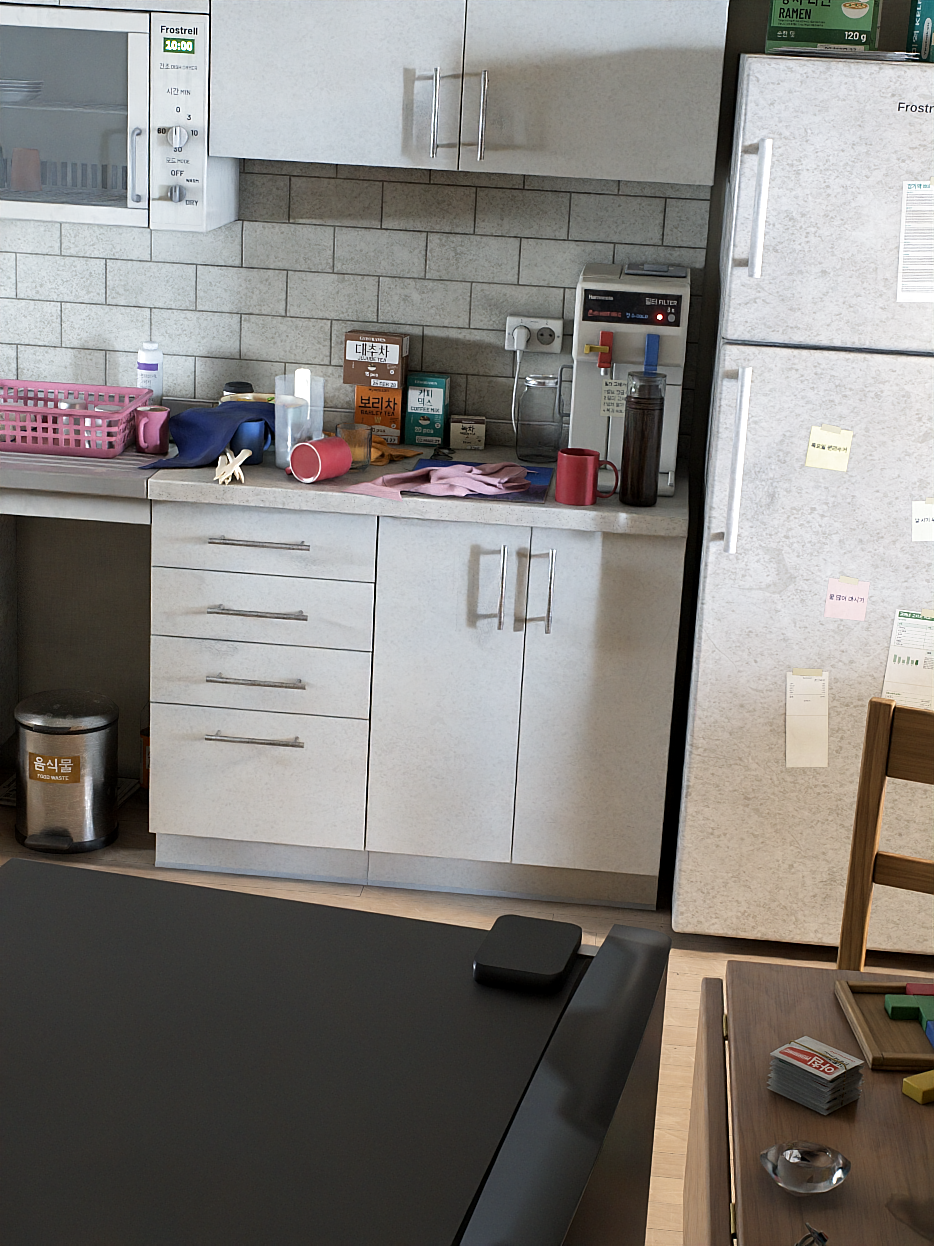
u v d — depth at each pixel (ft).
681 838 13.158
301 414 14.199
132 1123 3.595
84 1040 3.874
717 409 12.399
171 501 13.343
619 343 13.279
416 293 14.646
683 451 14.724
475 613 13.338
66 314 14.945
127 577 15.478
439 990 4.148
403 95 13.280
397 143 13.365
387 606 13.386
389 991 4.133
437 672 13.473
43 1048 3.837
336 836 13.858
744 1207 6.039
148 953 4.245
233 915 4.444
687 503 13.329
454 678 13.472
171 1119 3.614
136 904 4.474
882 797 9.290
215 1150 3.523
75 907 4.444
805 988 7.458
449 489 13.097
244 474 13.491
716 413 12.410
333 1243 3.274
